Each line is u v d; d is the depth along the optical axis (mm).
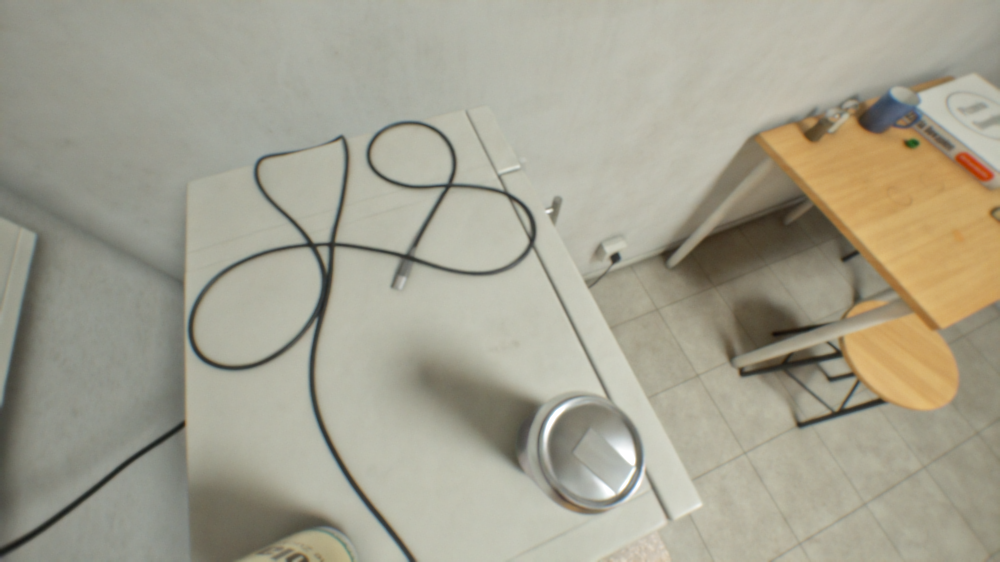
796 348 1111
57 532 339
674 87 694
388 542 241
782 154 921
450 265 336
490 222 358
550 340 306
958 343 1462
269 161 390
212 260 334
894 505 1199
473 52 481
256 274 329
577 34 516
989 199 869
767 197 1534
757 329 1478
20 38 301
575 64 561
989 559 1128
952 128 917
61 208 446
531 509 251
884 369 965
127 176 445
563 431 155
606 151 796
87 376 423
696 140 900
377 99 488
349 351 299
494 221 359
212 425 271
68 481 364
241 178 379
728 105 817
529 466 166
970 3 815
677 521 1175
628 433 155
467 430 273
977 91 989
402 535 243
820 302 1536
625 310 1506
